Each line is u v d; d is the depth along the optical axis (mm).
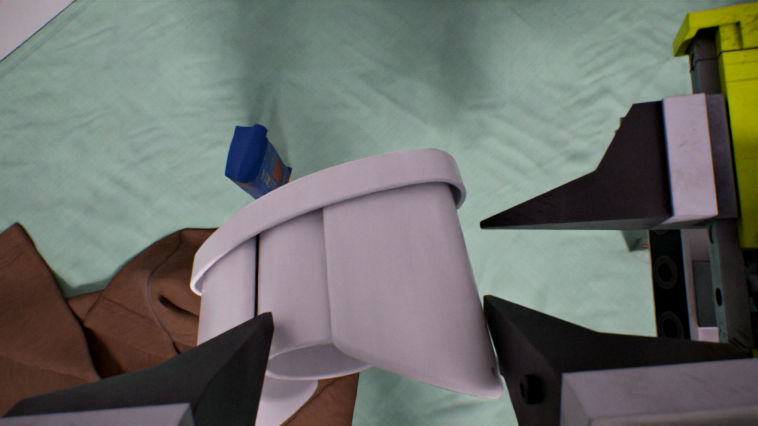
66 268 376
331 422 367
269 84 415
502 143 421
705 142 137
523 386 98
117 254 380
